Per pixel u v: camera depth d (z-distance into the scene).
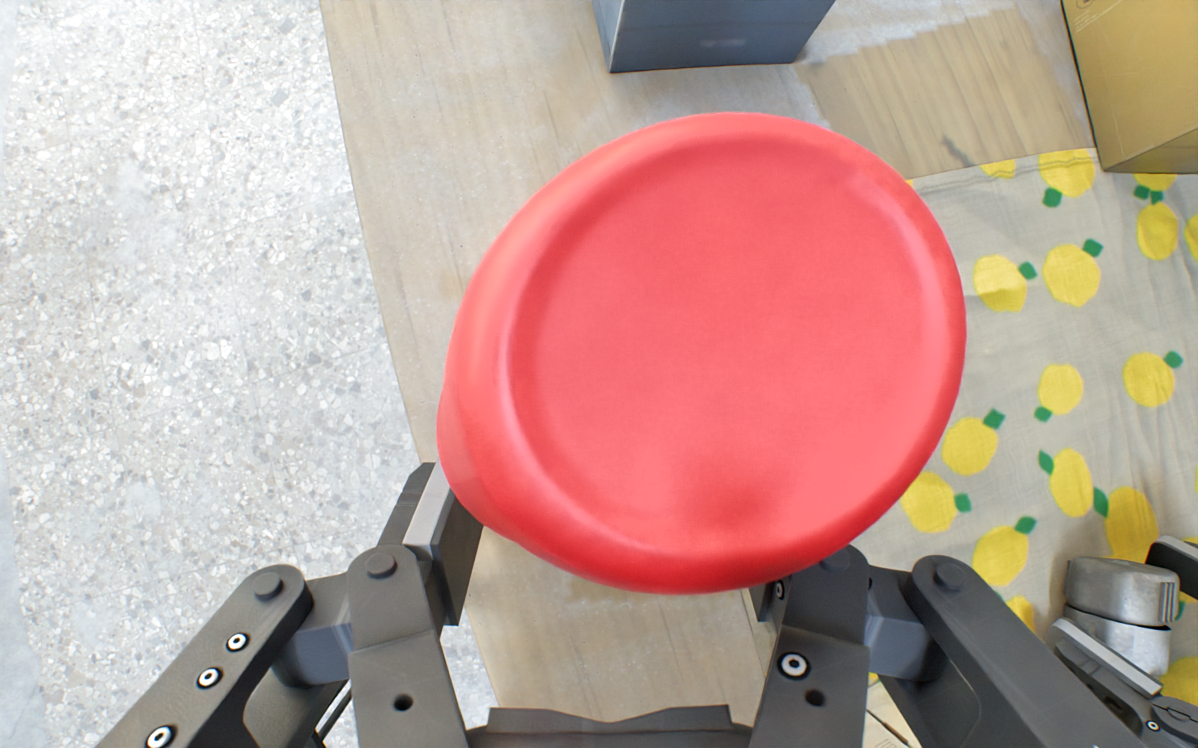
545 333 0.055
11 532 0.863
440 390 0.204
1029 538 0.221
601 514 0.054
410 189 0.209
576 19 0.222
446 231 0.209
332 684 0.089
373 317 0.967
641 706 0.200
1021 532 0.221
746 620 0.207
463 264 0.208
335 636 0.083
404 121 0.211
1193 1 0.198
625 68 0.218
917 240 0.060
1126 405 0.233
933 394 0.058
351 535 0.931
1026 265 0.233
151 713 0.061
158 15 0.973
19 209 0.913
